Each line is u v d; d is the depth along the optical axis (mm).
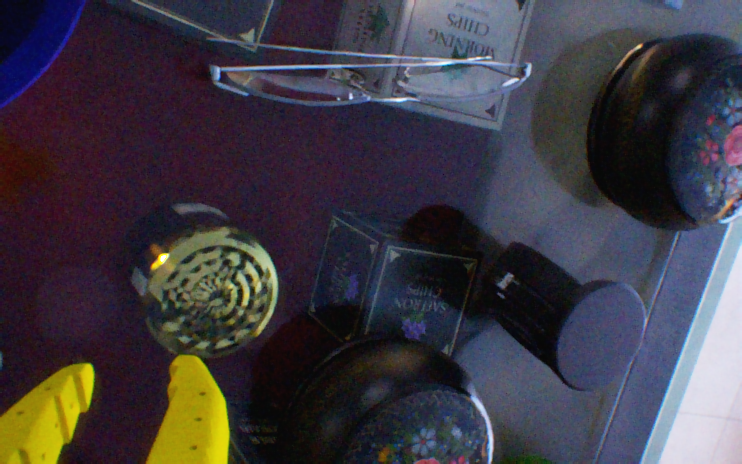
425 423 359
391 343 379
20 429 184
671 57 397
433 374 368
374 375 361
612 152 408
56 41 190
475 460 380
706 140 392
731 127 397
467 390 379
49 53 189
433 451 364
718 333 1922
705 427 1994
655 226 427
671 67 394
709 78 386
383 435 351
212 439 180
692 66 392
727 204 413
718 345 1933
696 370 1920
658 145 392
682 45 401
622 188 413
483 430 378
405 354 371
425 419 359
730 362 1971
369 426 348
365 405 354
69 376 205
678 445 1964
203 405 191
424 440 360
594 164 430
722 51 398
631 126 397
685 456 1987
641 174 401
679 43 403
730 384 1994
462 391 369
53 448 195
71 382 205
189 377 202
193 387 198
